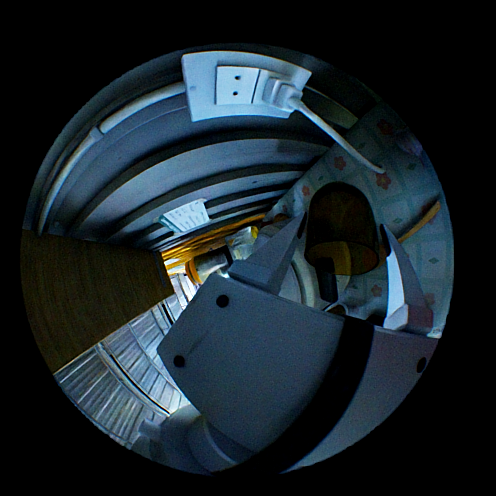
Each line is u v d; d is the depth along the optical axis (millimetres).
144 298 358
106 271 217
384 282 135
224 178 264
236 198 395
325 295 174
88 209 110
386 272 128
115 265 260
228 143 148
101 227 194
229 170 255
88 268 152
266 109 66
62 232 78
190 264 789
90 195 97
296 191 340
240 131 139
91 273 160
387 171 59
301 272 192
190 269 780
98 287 173
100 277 189
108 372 472
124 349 956
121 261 293
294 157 245
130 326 1282
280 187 410
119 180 120
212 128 121
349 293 254
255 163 252
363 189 131
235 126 127
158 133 90
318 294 191
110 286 218
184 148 134
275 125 132
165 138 105
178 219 368
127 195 155
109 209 150
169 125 85
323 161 187
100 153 51
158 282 499
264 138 150
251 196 406
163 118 69
